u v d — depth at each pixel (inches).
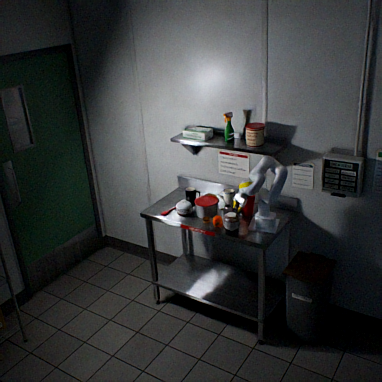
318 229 134.72
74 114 166.75
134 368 130.20
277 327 141.63
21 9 140.80
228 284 147.84
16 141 271.77
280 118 127.84
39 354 137.97
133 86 153.40
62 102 161.05
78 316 153.04
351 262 132.80
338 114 118.27
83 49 159.67
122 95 157.73
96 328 146.92
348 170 117.99
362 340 134.01
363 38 107.98
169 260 177.03
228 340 137.83
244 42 125.13
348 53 111.15
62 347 140.05
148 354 134.84
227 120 131.93
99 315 152.88
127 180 172.93
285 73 122.00
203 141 136.53
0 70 138.62
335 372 123.96
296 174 131.57
